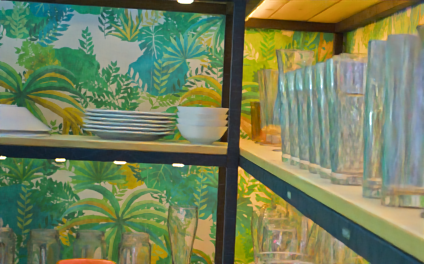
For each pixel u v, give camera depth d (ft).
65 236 9.232
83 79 9.137
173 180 9.348
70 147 7.102
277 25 9.265
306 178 4.113
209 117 7.395
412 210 2.899
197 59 9.287
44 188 9.164
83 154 7.117
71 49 9.096
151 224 9.350
